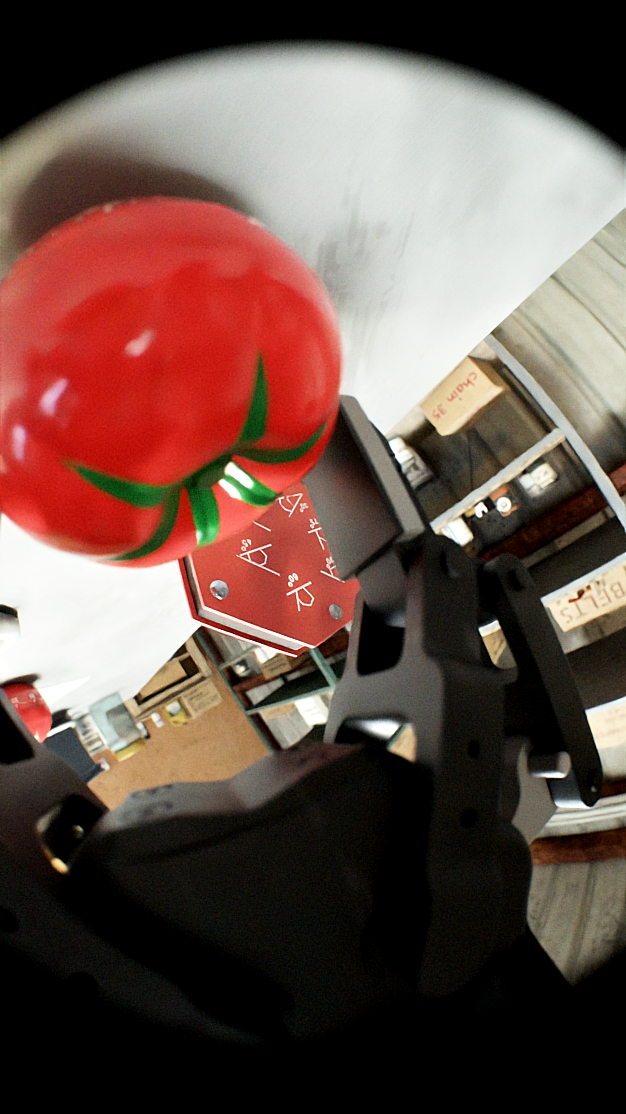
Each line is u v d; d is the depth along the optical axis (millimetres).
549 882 1467
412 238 73
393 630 69
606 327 1007
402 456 1242
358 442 63
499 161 50
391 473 62
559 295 1076
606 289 922
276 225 55
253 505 63
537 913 1284
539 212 74
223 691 3738
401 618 64
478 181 57
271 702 2283
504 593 59
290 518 168
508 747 56
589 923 952
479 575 65
